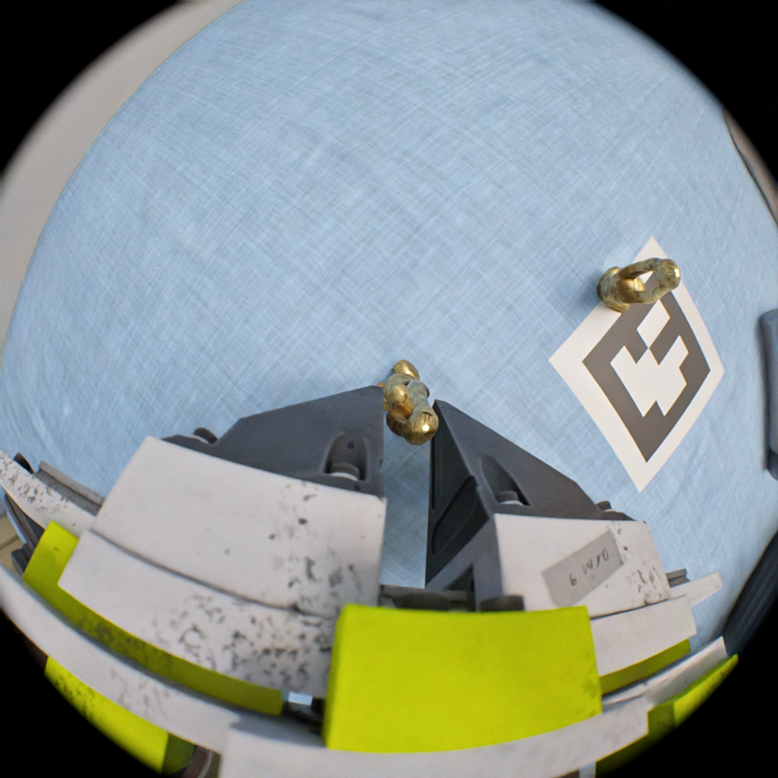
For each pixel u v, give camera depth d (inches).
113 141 4.87
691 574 5.73
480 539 2.06
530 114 4.47
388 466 5.64
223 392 5.63
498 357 5.27
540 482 2.66
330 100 4.67
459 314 5.20
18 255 4.86
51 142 3.40
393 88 4.56
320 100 4.68
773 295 4.33
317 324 5.36
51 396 6.05
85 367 5.81
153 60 4.02
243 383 5.58
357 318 5.31
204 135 4.86
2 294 4.93
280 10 4.06
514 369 5.28
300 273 5.25
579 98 4.24
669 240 4.63
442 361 5.33
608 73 3.92
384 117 4.70
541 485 2.61
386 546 5.89
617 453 5.36
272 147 4.89
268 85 4.62
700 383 5.00
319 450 2.40
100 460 6.15
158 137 4.87
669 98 3.75
